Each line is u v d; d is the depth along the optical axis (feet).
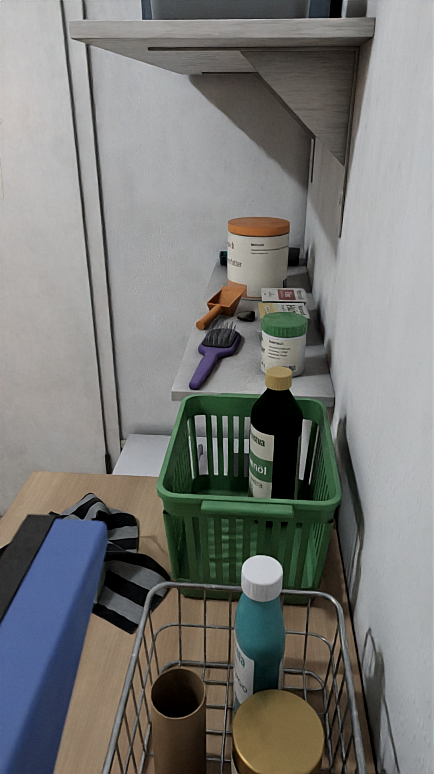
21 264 5.641
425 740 1.185
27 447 6.573
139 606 2.093
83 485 2.762
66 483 2.776
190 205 5.362
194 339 3.405
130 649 1.936
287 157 5.117
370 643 1.747
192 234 5.476
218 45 2.393
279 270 4.032
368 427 1.890
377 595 1.669
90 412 6.305
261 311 3.318
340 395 2.570
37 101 5.001
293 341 2.836
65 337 5.940
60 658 0.648
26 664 0.623
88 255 5.594
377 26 2.043
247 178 5.219
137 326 5.928
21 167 5.247
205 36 2.146
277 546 1.962
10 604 0.698
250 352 3.228
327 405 2.760
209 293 4.237
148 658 1.684
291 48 2.452
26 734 0.563
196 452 2.610
